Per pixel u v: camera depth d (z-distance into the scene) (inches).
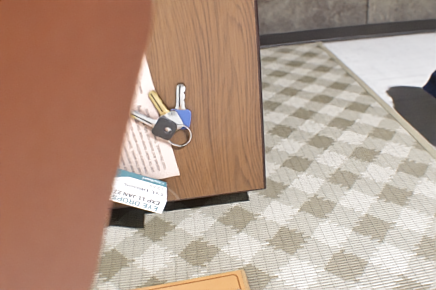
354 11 45.14
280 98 31.28
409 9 45.52
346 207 19.90
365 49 39.99
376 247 17.43
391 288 15.48
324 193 21.00
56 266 2.66
